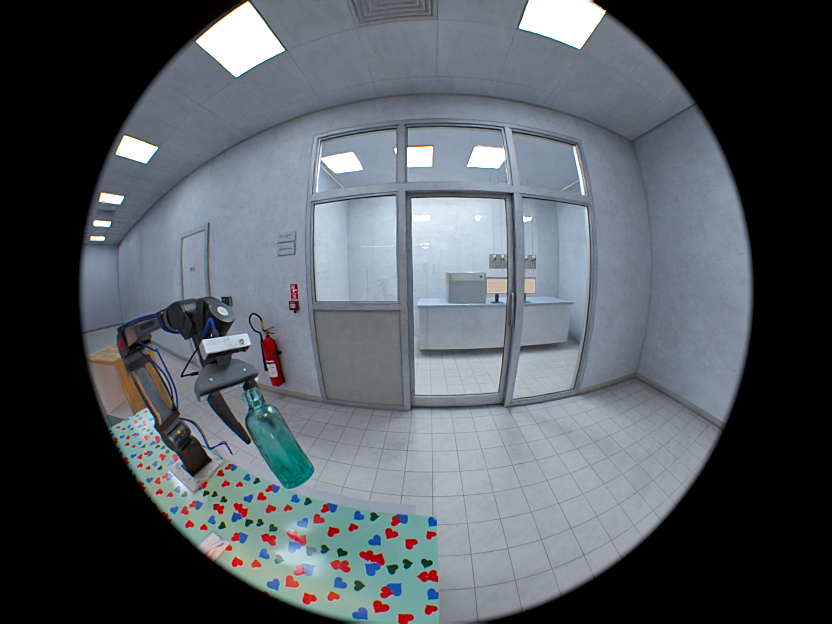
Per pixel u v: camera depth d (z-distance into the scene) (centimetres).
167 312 20.3
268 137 155.5
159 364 156.8
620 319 153.0
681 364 89.2
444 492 87.4
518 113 139.2
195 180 166.4
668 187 96.1
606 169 137.3
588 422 120.0
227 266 173.7
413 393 180.4
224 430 106.2
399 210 157.8
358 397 179.6
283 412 154.5
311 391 180.8
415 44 83.7
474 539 52.6
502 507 70.0
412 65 106.3
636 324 151.6
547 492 71.2
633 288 148.3
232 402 147.4
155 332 207.2
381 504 30.9
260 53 57.7
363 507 29.5
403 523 25.9
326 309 170.3
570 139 138.0
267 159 158.4
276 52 63.7
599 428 107.9
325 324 173.5
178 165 133.0
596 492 55.2
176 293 187.2
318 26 53.6
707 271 63.6
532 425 137.6
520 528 52.8
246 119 125.2
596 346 157.8
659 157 94.0
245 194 163.8
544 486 76.4
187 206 171.2
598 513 40.5
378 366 174.5
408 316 172.6
